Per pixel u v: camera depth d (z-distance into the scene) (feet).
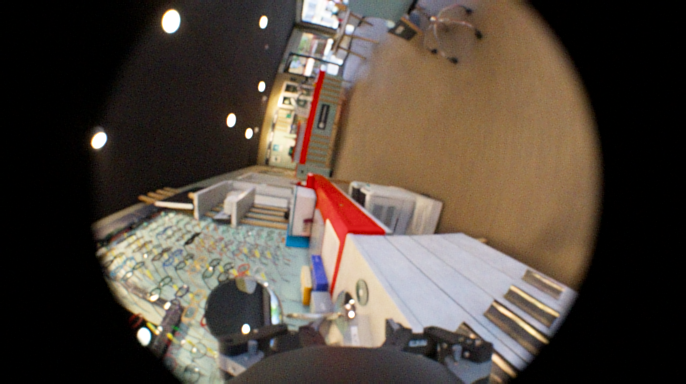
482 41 2.062
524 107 1.543
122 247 1.082
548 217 1.160
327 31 17.361
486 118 2.306
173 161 4.294
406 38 4.803
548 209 1.179
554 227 1.044
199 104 5.161
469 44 2.418
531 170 1.497
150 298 0.618
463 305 0.629
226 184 4.831
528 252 1.339
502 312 0.438
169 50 2.276
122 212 1.846
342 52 16.920
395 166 5.255
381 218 3.340
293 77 17.777
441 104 3.481
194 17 2.414
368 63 9.332
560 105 0.929
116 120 1.382
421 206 3.339
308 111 12.761
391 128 5.792
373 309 0.811
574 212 0.787
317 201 3.373
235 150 11.056
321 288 1.682
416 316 0.583
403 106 5.151
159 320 0.849
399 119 5.329
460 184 2.842
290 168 19.796
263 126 17.977
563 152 0.988
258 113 14.851
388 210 3.377
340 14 7.395
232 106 8.643
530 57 1.188
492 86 2.094
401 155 5.005
